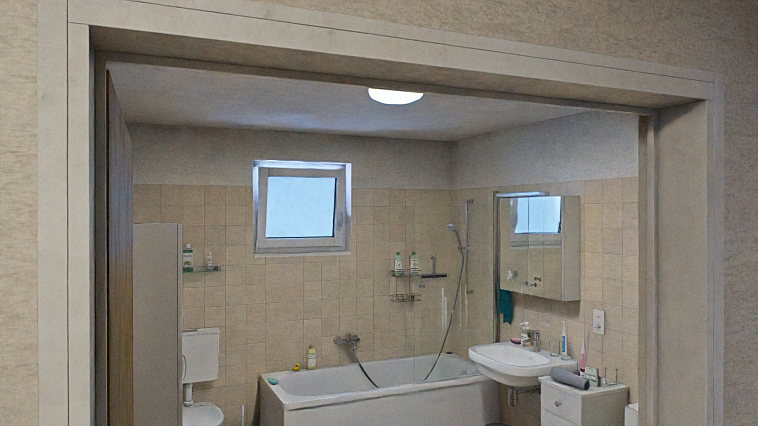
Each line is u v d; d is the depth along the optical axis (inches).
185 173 161.44
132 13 21.56
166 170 159.35
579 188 140.97
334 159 179.87
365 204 184.12
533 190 157.07
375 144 185.69
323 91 116.25
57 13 20.53
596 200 135.82
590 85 31.10
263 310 170.55
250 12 23.40
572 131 143.36
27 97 20.36
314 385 173.81
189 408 151.12
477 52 27.97
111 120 28.65
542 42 29.93
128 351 47.23
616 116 130.35
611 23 31.94
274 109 136.40
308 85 110.76
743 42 36.68
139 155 156.47
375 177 185.72
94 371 23.66
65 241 20.66
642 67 32.62
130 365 51.15
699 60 34.95
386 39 25.94
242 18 23.27
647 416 38.39
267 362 171.09
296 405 144.48
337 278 180.22
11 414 20.18
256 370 169.72
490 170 176.06
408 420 158.16
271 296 171.54
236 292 167.26
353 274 182.47
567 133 145.01
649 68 32.85
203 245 163.38
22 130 20.30
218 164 165.19
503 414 169.86
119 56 24.59
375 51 25.72
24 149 20.33
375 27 25.71
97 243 24.26
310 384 173.23
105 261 24.39
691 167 35.83
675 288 36.90
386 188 187.24
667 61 33.79
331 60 25.99
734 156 36.33
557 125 148.40
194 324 162.40
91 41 22.21
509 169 167.24
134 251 90.65
